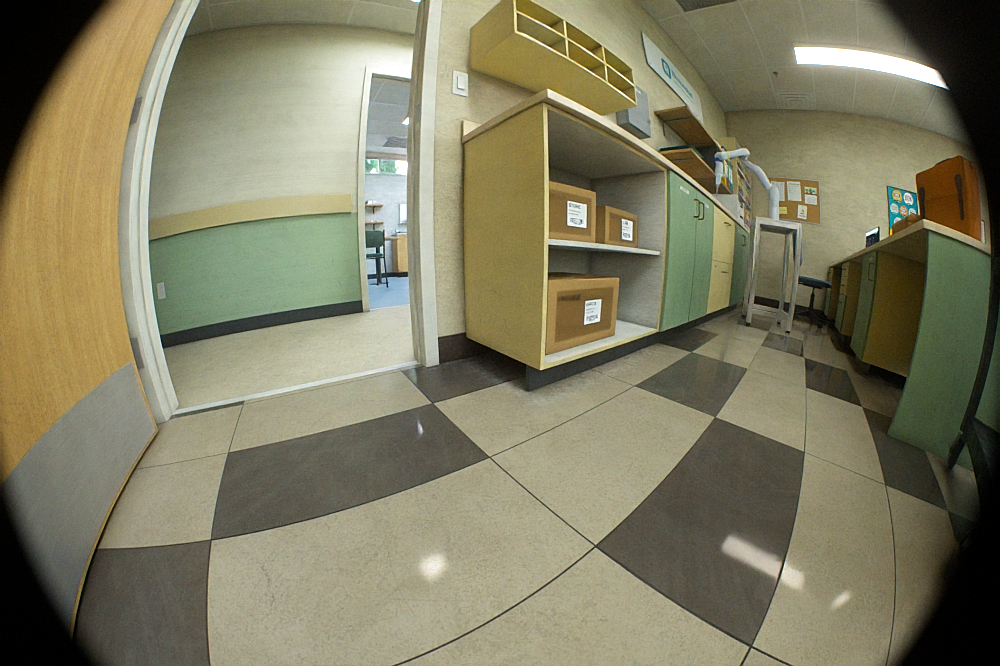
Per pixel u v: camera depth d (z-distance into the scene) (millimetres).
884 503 210
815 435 534
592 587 322
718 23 1235
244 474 485
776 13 693
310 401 844
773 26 870
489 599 314
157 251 1176
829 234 2155
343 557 356
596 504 484
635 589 305
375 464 591
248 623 195
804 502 348
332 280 2079
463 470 589
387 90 2854
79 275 207
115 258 351
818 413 631
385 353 1307
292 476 515
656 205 1175
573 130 812
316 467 556
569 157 1098
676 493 479
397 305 2548
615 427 730
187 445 518
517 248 871
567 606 297
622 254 1390
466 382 1019
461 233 1112
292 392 894
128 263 427
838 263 1662
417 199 982
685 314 1469
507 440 695
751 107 2445
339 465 574
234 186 1441
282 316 1902
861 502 260
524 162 772
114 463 274
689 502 449
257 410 755
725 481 479
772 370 1022
